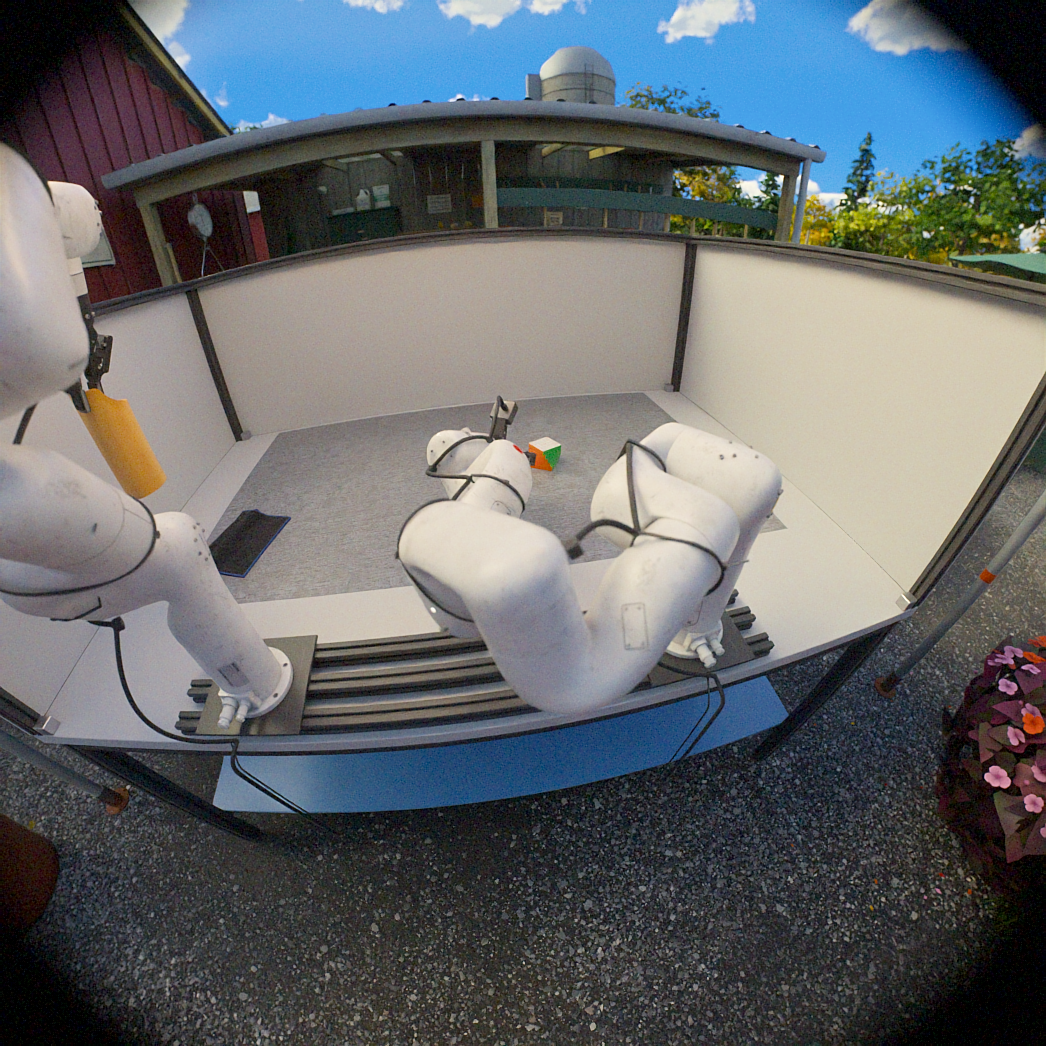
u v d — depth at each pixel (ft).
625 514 1.304
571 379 4.866
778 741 3.366
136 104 5.922
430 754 3.382
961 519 1.670
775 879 2.737
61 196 0.720
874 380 2.222
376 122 6.047
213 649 1.391
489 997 2.222
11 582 0.694
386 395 4.613
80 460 2.105
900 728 3.638
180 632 1.286
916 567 2.071
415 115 6.063
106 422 1.524
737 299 3.512
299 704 1.699
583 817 3.483
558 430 4.139
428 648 2.009
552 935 2.615
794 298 2.781
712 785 3.594
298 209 12.371
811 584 2.313
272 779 3.079
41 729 1.426
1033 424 1.222
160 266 7.108
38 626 1.650
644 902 2.770
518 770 3.254
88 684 1.770
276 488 3.492
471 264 3.875
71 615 0.944
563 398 4.863
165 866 2.776
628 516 1.298
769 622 2.113
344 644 2.013
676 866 2.988
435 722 1.733
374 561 2.668
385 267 3.739
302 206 12.336
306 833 3.285
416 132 6.649
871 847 2.743
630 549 1.159
